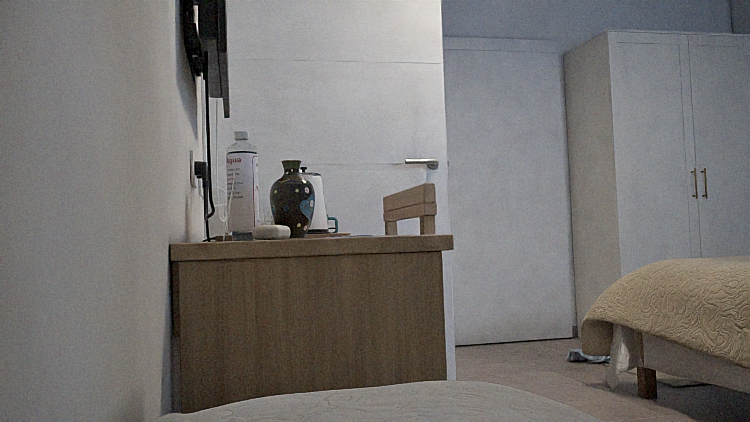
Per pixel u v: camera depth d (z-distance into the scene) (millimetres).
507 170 4599
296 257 1128
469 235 4511
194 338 1085
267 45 2509
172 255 1075
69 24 448
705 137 4343
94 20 531
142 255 772
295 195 1417
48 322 381
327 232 2095
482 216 4539
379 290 1156
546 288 4611
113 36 615
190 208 1637
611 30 4230
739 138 4399
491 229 4548
